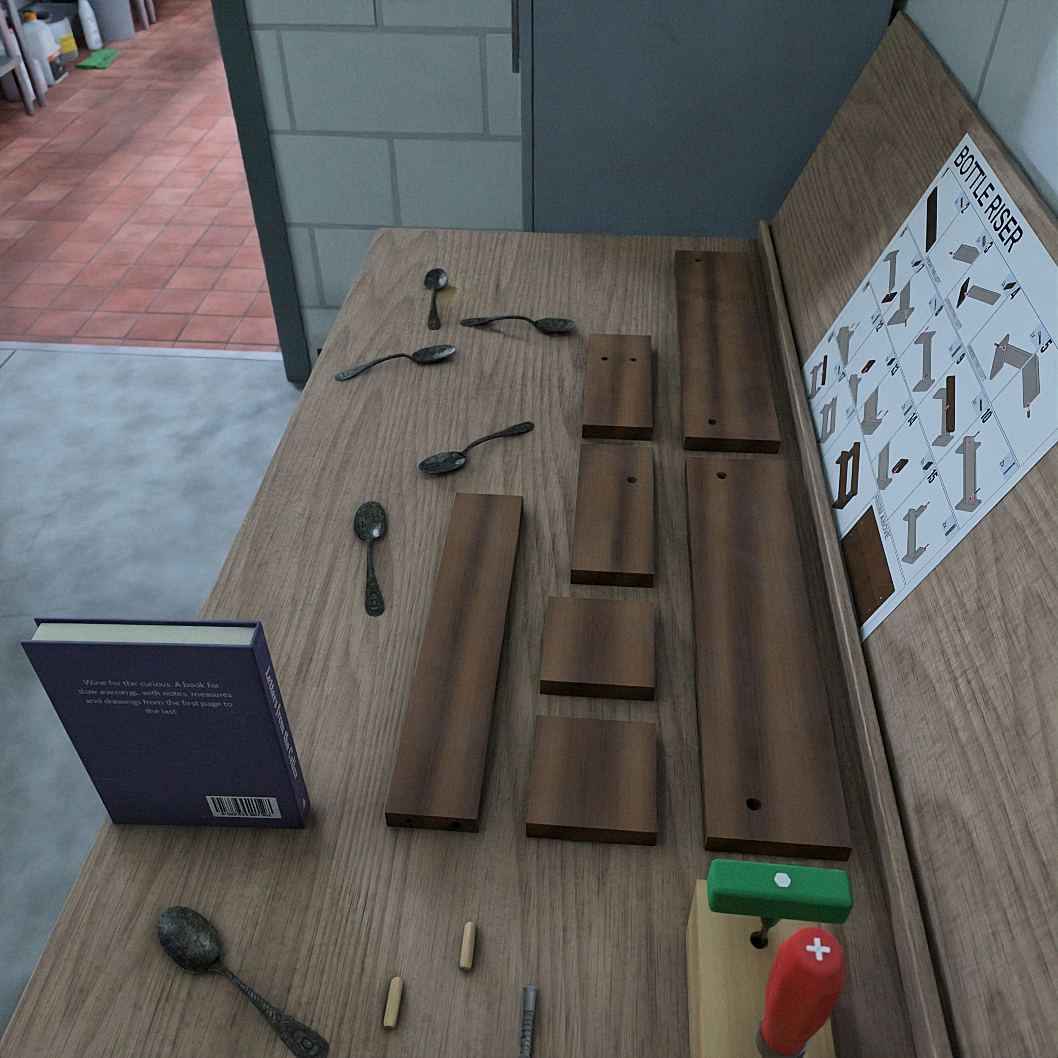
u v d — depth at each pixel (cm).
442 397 114.0
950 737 67.7
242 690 61.7
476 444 105.2
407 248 142.9
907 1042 60.6
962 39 108.0
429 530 96.6
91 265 328.0
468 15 209.5
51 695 62.8
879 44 125.1
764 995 55.9
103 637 60.1
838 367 104.3
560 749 74.9
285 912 67.3
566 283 134.4
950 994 60.0
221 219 353.8
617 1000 62.6
